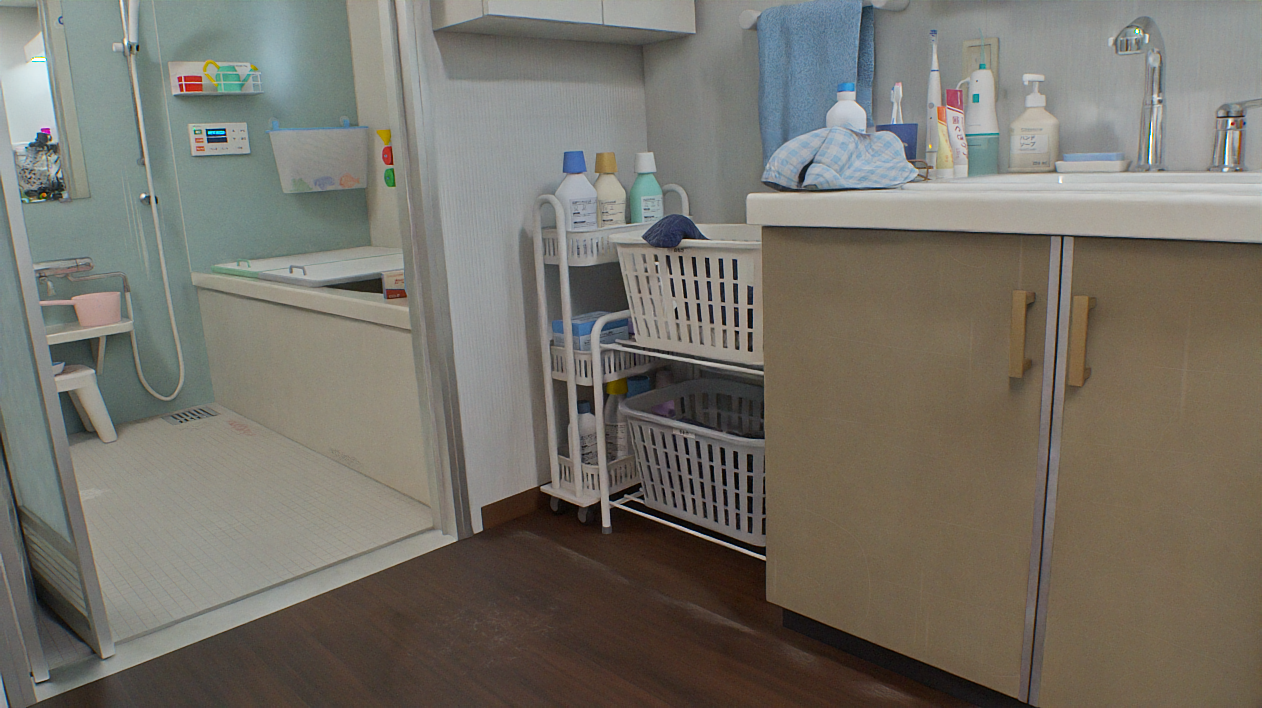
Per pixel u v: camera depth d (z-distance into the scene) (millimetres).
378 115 3392
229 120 3150
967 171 1459
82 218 2847
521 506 2071
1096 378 1014
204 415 3144
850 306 1244
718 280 1603
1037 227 1000
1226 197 857
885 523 1272
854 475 1296
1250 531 920
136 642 1551
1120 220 932
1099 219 948
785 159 1268
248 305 2783
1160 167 1307
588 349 1928
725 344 1650
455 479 1925
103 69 2829
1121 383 994
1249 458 909
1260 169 1283
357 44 3408
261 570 1822
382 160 3436
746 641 1488
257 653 1514
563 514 2074
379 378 2194
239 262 3008
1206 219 870
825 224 1211
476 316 1914
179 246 3085
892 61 1692
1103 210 943
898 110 1452
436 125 1780
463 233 1862
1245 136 1227
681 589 1683
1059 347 1038
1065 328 1028
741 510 1682
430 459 1968
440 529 2001
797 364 1333
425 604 1670
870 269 1209
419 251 1824
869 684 1345
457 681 1410
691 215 2156
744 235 1900
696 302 1660
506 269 1956
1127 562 1026
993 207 1033
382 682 1415
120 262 2951
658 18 1914
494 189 1904
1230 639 954
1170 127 1363
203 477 2417
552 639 1526
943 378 1160
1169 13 1329
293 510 2149
